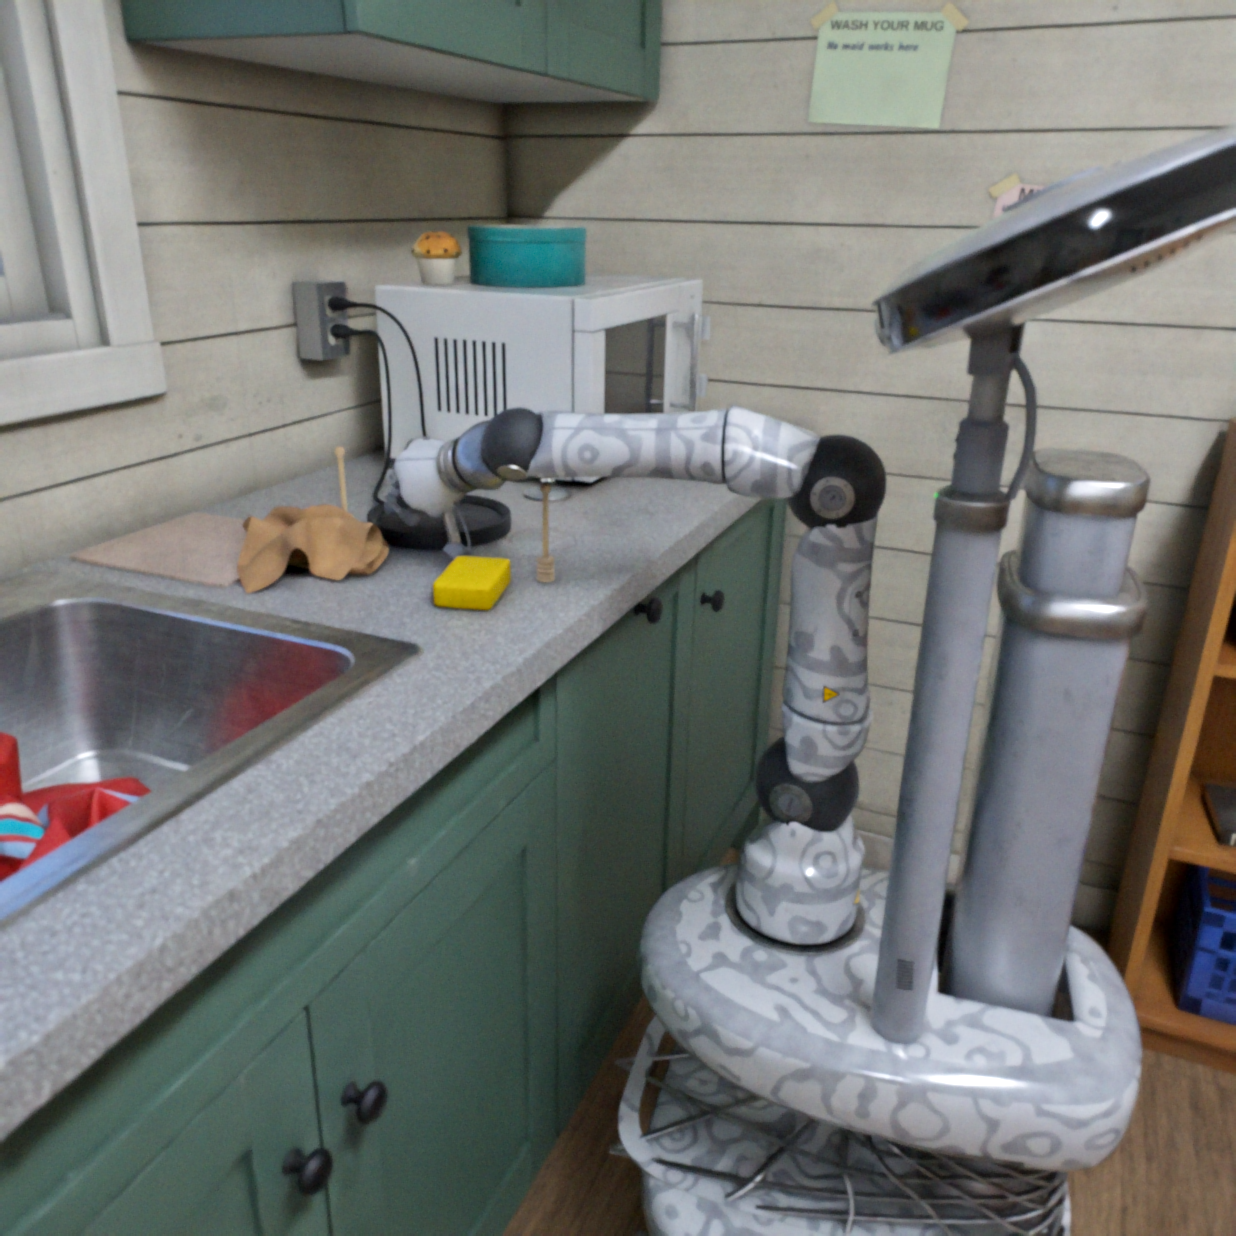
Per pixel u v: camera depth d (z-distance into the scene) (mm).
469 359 1540
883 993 1030
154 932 613
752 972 1129
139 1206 686
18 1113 535
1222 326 1650
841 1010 1077
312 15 1124
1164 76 1575
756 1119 1301
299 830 712
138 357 1289
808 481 994
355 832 768
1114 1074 1022
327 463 1678
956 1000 1094
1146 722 1895
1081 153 1647
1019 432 1816
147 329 1297
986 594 869
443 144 1827
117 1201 667
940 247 1770
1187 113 1579
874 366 1875
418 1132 1044
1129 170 644
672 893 1263
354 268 1665
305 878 722
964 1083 1006
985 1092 1002
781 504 1963
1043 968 1076
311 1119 851
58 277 1209
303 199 1534
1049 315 1739
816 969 1134
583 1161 1550
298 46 1238
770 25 1761
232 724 1076
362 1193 946
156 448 1361
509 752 1091
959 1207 1195
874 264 1819
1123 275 683
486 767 1049
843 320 1870
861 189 1788
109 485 1304
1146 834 1759
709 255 1927
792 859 1135
